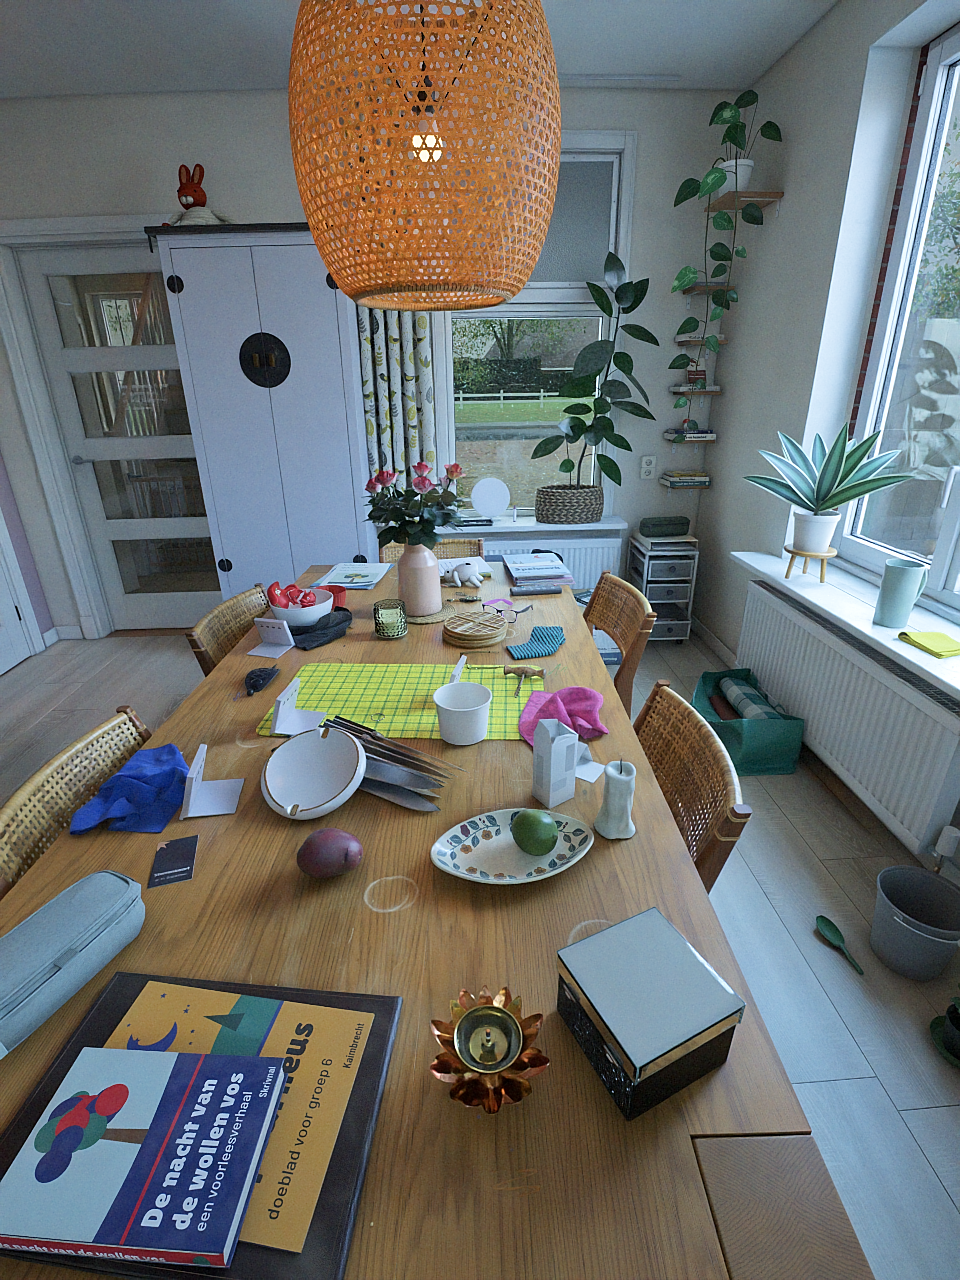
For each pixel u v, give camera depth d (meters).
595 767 1.061
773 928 1.623
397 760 1.042
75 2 1.979
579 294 3.028
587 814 0.947
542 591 1.936
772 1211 0.479
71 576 3.480
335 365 2.730
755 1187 0.495
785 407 2.532
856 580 2.304
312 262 2.565
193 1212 0.453
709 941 0.724
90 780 1.104
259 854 0.875
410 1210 0.486
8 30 2.112
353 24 0.917
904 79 1.949
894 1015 1.384
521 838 0.833
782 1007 1.413
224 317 2.633
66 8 2.008
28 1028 0.612
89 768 1.107
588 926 0.749
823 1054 1.307
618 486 3.426
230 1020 0.626
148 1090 0.536
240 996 0.651
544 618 1.746
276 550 3.058
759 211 2.436
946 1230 1.013
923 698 1.644
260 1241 0.456
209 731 1.196
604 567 3.444
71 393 3.211
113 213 2.808
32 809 0.971
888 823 1.795
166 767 1.064
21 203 2.773
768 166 2.572
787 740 2.222
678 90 2.710
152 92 2.630
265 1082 0.543
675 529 3.242
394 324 2.888
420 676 1.404
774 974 1.494
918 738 1.672
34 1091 0.561
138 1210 0.453
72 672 3.205
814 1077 1.263
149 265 2.991
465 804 0.975
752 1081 0.574
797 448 2.168
